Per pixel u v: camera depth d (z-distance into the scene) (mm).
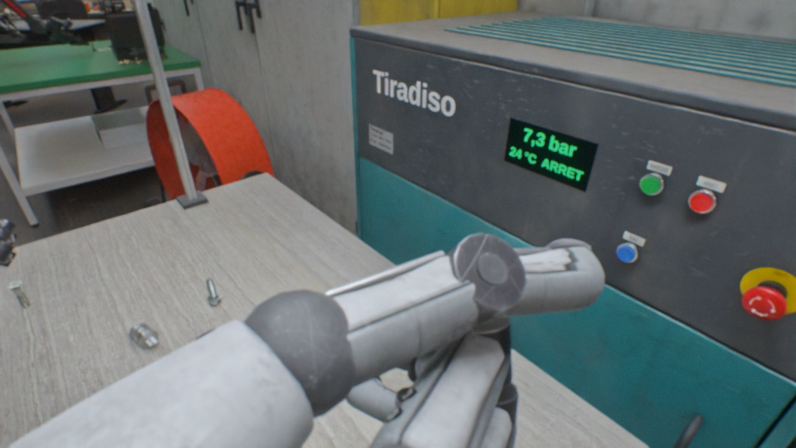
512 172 732
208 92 1797
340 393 70
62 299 757
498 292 85
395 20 1315
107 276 813
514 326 856
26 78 2073
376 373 76
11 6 2339
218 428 55
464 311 82
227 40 2343
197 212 1021
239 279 808
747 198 484
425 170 908
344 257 870
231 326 69
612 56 662
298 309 70
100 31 5308
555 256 98
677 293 582
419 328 78
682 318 588
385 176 1031
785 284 482
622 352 681
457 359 92
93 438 51
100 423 52
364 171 1097
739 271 515
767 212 474
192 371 59
